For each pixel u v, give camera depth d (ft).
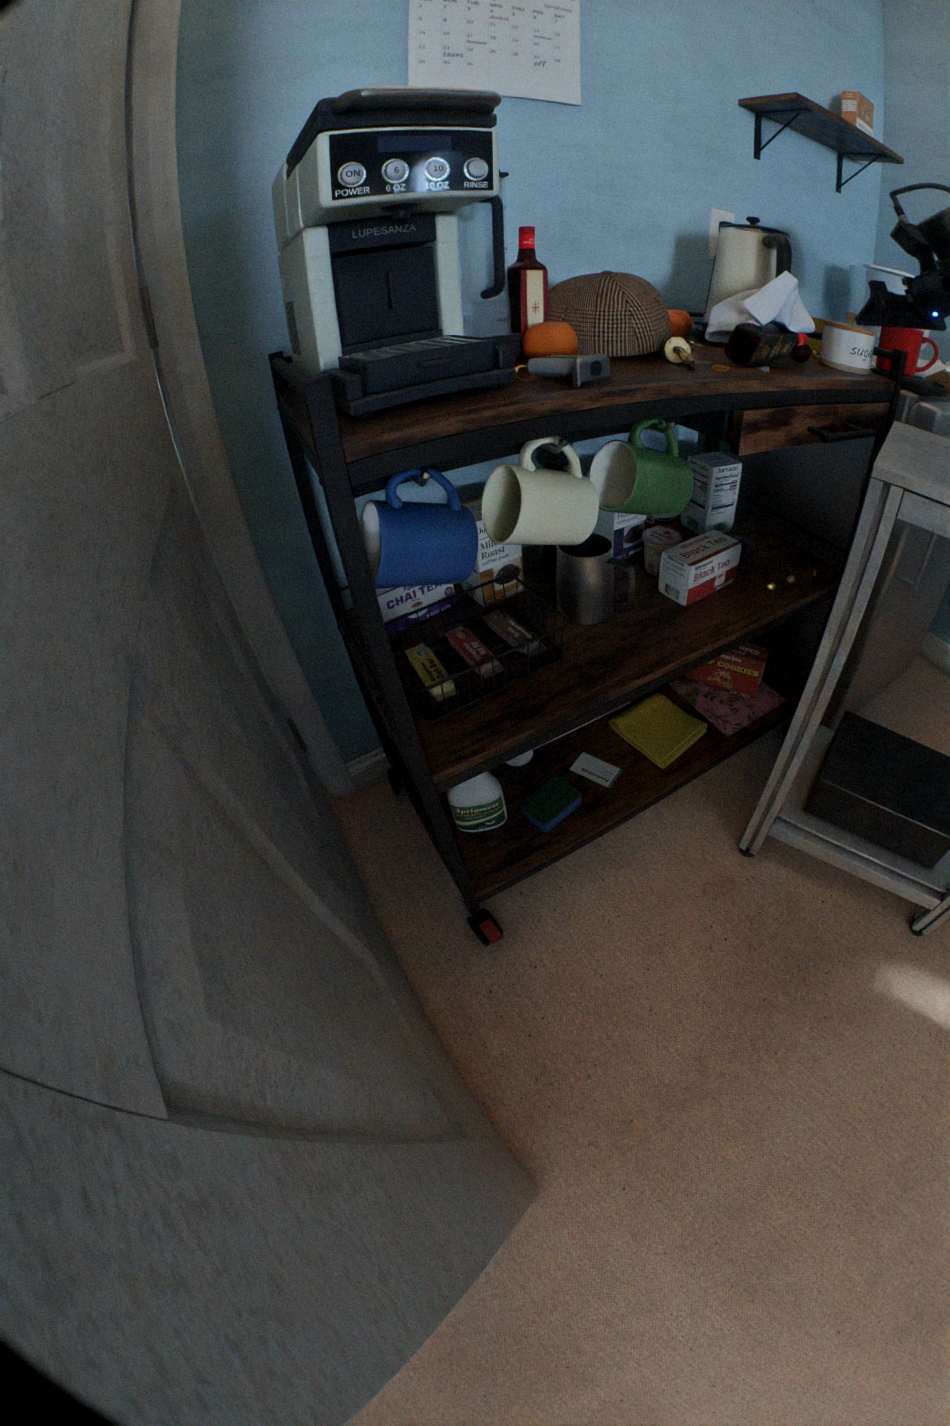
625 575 3.055
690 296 2.923
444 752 2.083
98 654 0.669
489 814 2.922
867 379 2.126
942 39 1.403
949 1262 1.157
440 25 1.121
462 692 2.338
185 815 0.854
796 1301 1.225
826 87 2.087
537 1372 0.982
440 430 1.253
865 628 3.284
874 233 3.286
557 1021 2.586
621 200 2.268
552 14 1.254
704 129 2.110
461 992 2.696
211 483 2.046
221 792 1.193
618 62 1.608
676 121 2.012
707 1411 0.717
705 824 3.576
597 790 3.255
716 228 2.643
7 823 0.303
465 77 1.397
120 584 0.862
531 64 1.460
